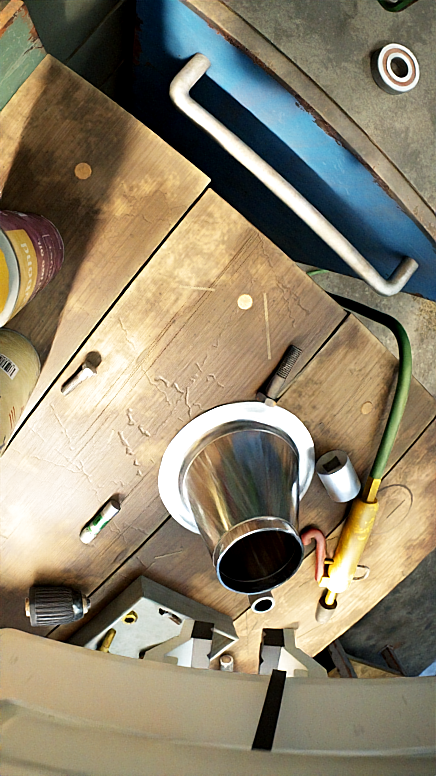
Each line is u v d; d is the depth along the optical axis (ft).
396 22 0.922
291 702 0.379
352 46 0.934
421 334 4.606
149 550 1.425
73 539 1.383
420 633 6.194
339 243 1.323
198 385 1.283
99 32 1.341
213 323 1.240
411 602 5.875
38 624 1.297
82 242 1.148
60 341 1.210
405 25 0.926
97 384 1.251
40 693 0.378
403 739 0.301
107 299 1.194
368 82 0.962
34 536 1.366
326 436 1.378
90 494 1.342
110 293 1.190
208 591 1.507
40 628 1.487
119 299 1.198
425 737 0.297
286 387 1.314
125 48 1.763
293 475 1.236
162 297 1.206
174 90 1.164
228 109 1.404
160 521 1.395
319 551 1.457
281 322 1.260
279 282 1.229
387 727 0.322
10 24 0.746
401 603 5.841
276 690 0.389
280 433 1.330
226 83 1.221
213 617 1.485
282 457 1.246
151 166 1.115
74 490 1.333
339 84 0.958
